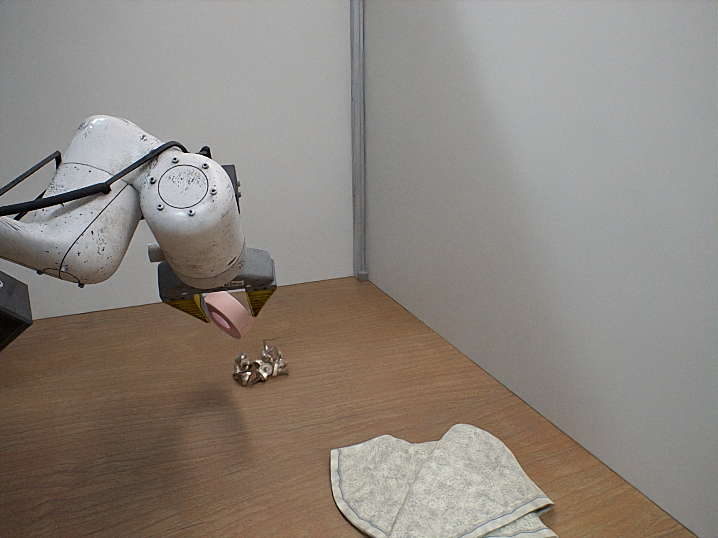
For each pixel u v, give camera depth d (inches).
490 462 25.86
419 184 42.23
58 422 32.31
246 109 46.89
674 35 22.17
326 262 52.94
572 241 28.69
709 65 21.04
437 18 37.29
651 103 23.53
